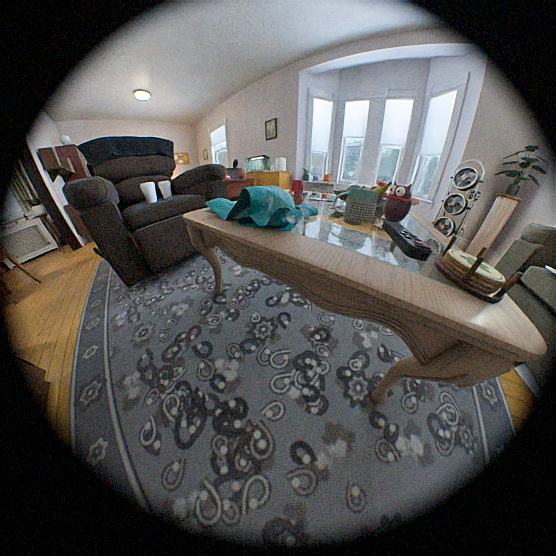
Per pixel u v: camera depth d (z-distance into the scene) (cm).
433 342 14.7
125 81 87.5
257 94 184.4
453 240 16.4
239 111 223.4
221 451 19.3
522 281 26.9
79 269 76.5
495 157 65.1
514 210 67.0
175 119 255.7
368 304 19.6
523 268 27.9
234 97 208.9
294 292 71.3
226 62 115.9
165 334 45.4
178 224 70.2
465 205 92.1
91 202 32.0
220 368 38.3
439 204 131.9
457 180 95.1
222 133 281.6
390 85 112.6
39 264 76.3
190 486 11.6
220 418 26.0
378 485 12.2
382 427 22.9
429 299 11.4
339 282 16.6
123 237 48.5
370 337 48.4
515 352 5.0
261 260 31.0
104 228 39.8
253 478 15.2
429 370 15.3
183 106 208.6
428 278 14.4
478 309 9.2
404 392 29.4
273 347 46.5
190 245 82.3
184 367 36.4
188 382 32.6
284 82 151.7
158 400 25.9
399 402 27.4
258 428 25.0
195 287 71.0
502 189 72.3
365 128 170.0
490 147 64.4
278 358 43.1
